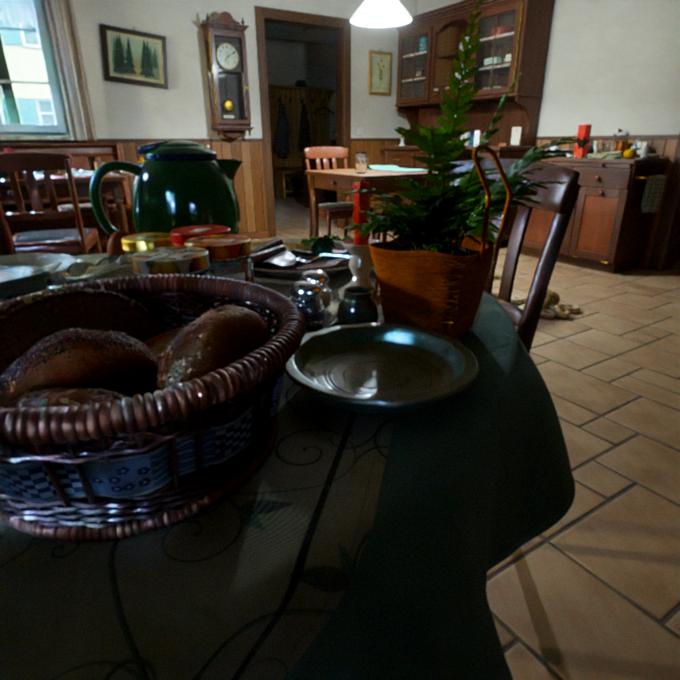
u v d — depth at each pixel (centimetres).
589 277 366.9
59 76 402.7
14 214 250.3
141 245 62.6
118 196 320.2
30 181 245.8
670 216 368.6
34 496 24.0
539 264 96.1
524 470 49.2
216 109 444.7
